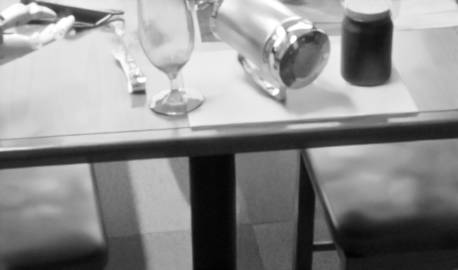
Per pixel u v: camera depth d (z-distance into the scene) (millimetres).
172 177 2974
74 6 1927
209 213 2067
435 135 1638
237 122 1625
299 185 2325
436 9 1934
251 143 1615
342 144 1630
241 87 1710
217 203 2058
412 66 1767
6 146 1588
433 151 2141
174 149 1607
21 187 2060
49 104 1685
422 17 1910
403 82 1716
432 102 1673
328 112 1644
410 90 1704
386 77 1708
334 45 1821
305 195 2337
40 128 1628
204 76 1741
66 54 1819
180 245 2727
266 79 1730
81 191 2047
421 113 1646
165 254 2698
